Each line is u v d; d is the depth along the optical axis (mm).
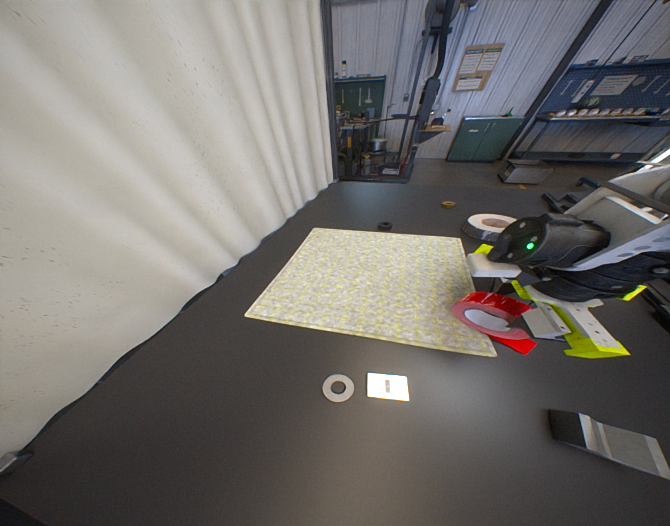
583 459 226
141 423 266
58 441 254
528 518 196
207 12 308
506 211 697
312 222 683
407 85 3419
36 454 245
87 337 285
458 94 3372
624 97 2959
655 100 2917
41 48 191
